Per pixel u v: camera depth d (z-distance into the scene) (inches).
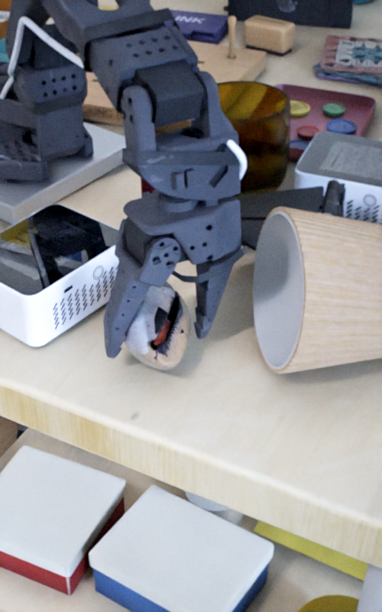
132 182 31.09
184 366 23.56
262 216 24.78
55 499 45.43
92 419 22.63
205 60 36.88
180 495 48.09
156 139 20.57
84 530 43.74
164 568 41.07
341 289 20.42
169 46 20.28
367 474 20.13
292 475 20.36
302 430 21.39
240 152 20.56
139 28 21.34
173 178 20.48
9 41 26.83
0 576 45.20
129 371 23.62
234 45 36.55
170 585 40.32
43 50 27.13
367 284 20.57
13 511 45.09
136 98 19.55
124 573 41.09
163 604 40.25
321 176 26.84
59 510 44.86
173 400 22.63
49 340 24.61
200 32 40.00
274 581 43.28
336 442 20.98
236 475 20.77
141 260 21.67
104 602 43.41
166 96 19.58
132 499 48.22
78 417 22.89
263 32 38.37
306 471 20.40
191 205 21.22
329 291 20.32
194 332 24.58
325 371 22.88
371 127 32.85
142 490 48.63
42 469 47.08
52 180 30.25
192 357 23.80
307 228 20.71
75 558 42.67
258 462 20.77
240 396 22.50
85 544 43.33
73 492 45.67
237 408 22.19
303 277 20.30
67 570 42.38
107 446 22.91
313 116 33.53
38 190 29.82
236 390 22.68
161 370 23.53
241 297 25.57
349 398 22.05
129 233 21.95
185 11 42.02
